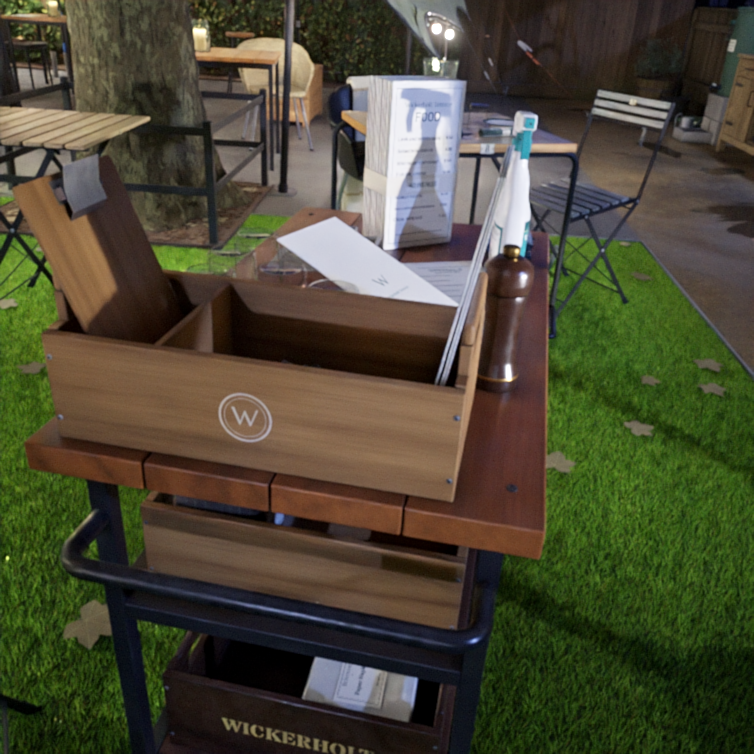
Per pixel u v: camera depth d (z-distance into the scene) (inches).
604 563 69.59
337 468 28.28
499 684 56.96
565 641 61.32
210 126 134.86
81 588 63.51
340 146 133.84
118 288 31.06
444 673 33.72
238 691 40.07
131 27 140.68
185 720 42.19
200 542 35.45
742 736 54.37
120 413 29.25
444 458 27.06
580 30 377.54
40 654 57.40
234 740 42.10
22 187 26.97
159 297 33.74
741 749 53.16
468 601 37.47
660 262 151.78
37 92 168.63
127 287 31.65
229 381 27.47
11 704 51.24
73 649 58.16
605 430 92.14
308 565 34.67
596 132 298.33
